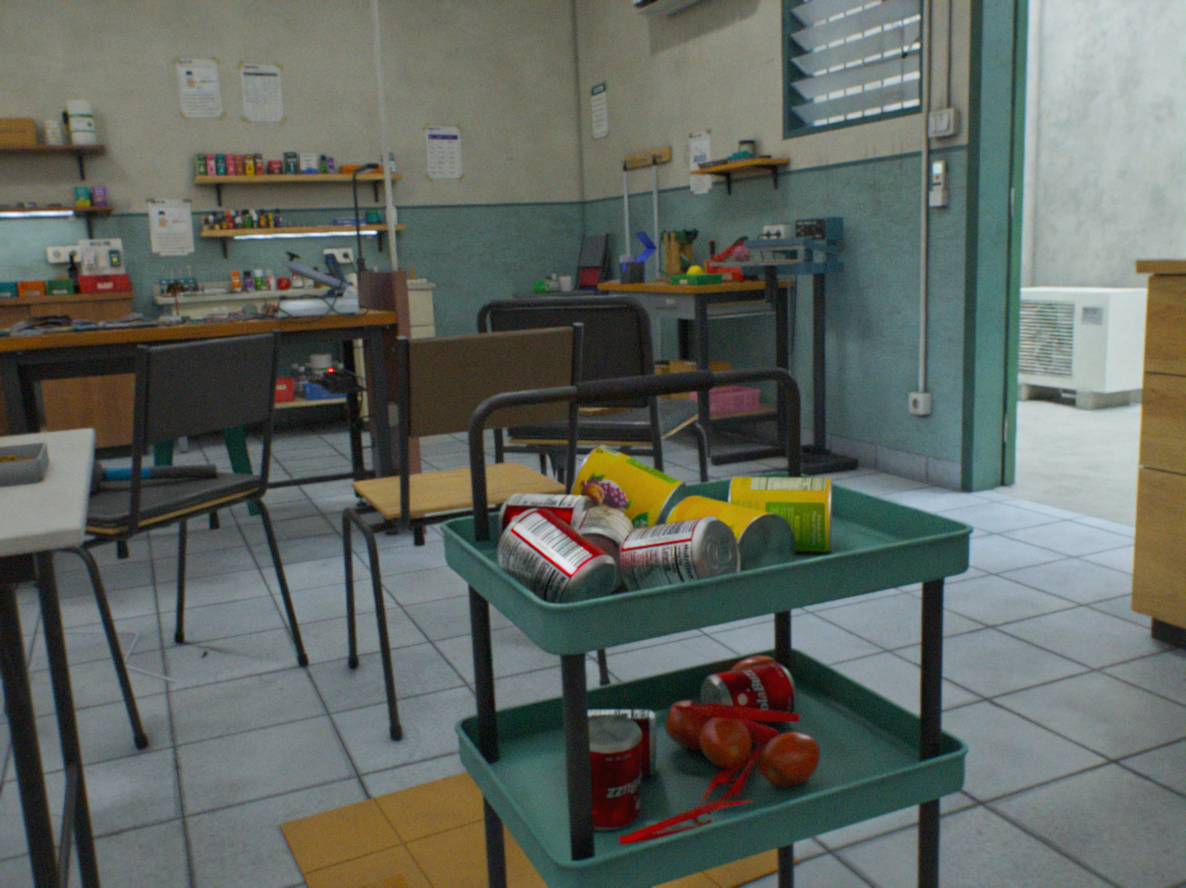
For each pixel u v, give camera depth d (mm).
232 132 5760
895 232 4032
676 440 5117
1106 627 2485
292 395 5625
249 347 2178
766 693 1174
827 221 4185
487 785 1062
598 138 6333
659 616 877
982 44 3533
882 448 4251
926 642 1036
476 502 1070
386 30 6003
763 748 1073
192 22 5599
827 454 4422
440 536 3563
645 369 2576
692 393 4809
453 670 2408
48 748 2106
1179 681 2175
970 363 3753
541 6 6342
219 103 5709
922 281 3900
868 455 4338
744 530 944
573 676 876
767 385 4965
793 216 4621
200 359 2072
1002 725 2017
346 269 6116
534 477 2332
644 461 4652
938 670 1039
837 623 2591
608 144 6218
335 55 5913
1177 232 5256
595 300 2548
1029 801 1745
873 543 1115
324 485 4459
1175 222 5259
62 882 1098
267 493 4354
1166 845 1604
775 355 4875
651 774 1086
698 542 893
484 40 6235
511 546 921
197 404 2099
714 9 5006
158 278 5722
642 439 2681
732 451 4785
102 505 2144
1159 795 1745
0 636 936
